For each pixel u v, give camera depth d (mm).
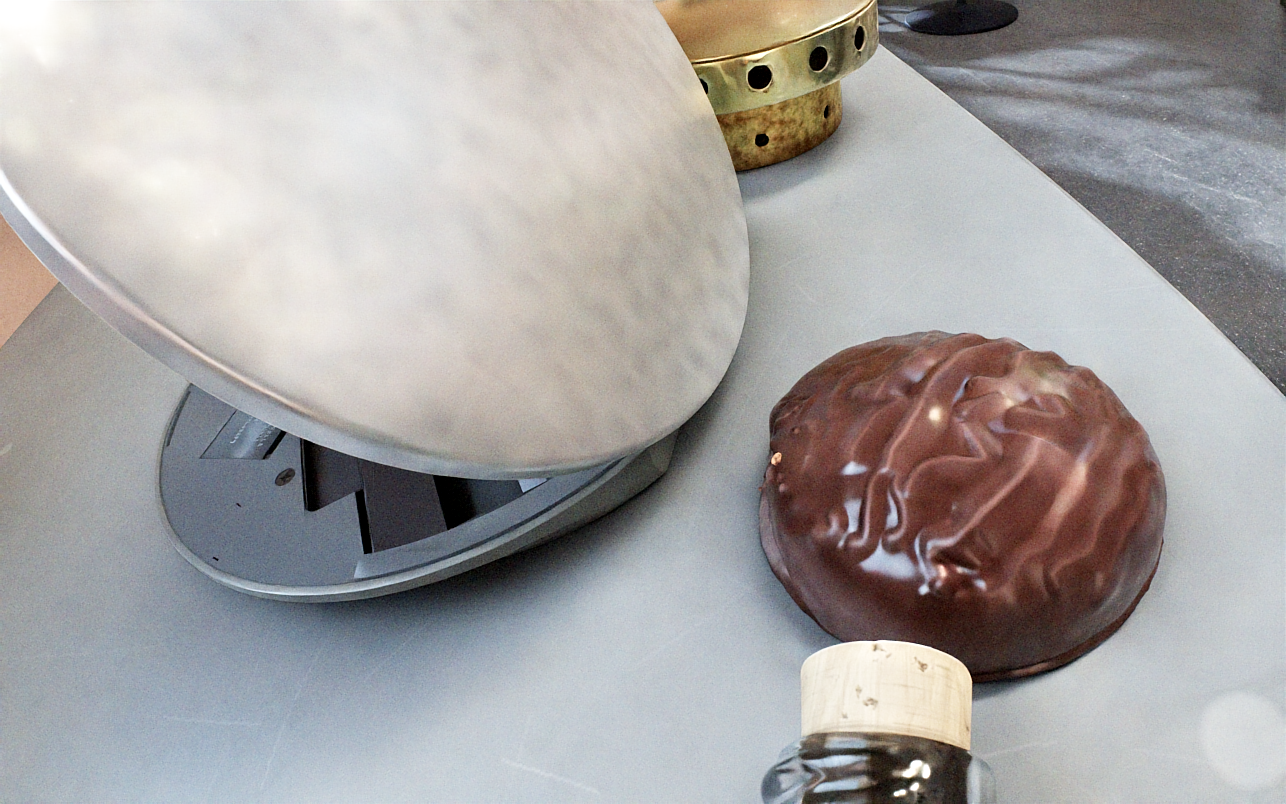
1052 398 76
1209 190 1289
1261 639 68
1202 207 1257
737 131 168
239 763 90
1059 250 124
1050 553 67
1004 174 147
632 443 89
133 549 129
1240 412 90
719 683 83
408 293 70
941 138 164
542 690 88
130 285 52
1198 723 65
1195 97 1565
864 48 156
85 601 121
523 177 88
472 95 86
